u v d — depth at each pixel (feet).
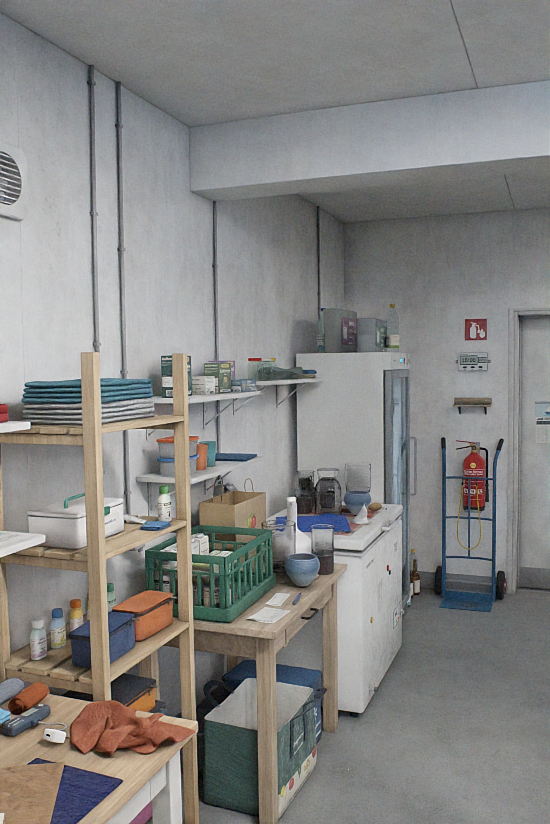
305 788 9.422
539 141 8.905
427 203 15.896
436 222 17.287
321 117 9.846
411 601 16.892
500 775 9.616
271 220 13.597
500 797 9.113
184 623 7.935
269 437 13.608
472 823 8.598
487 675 12.780
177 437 7.871
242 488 12.475
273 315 13.738
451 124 9.259
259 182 10.215
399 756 10.168
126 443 9.030
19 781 5.064
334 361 14.157
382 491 13.988
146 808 7.577
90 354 6.295
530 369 17.317
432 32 7.538
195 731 5.808
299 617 9.384
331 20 7.256
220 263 11.586
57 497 7.868
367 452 14.043
